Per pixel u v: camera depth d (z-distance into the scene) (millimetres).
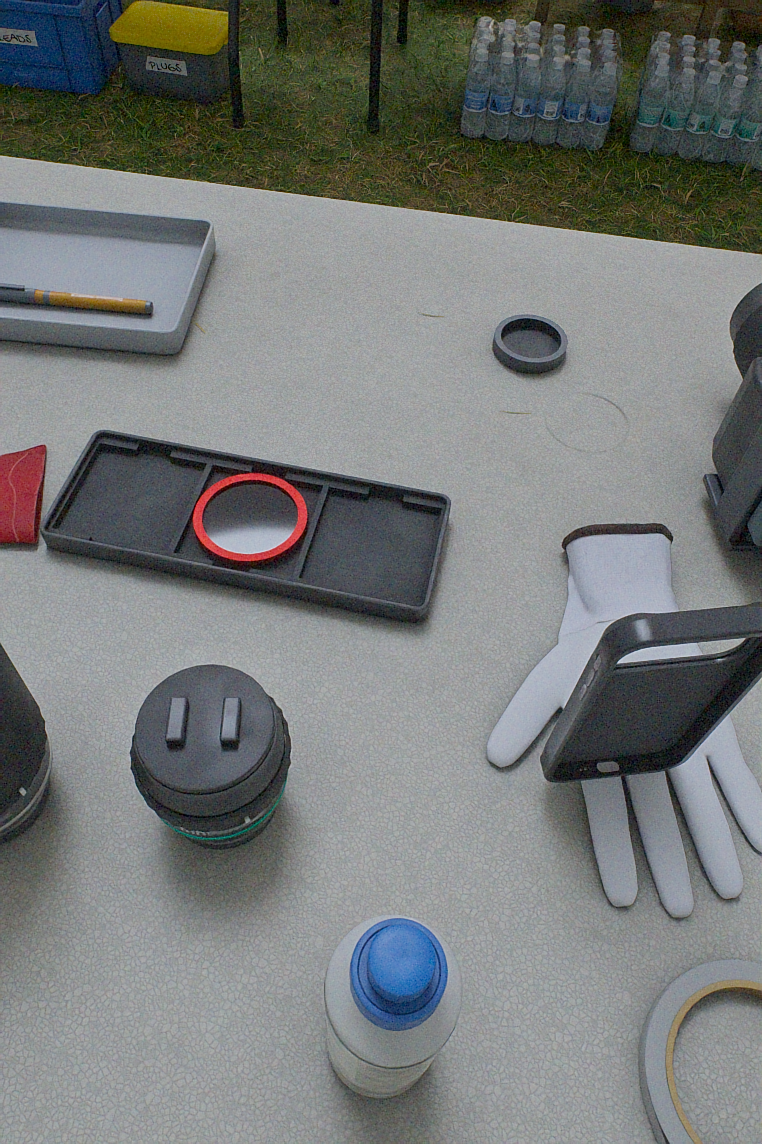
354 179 2175
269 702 400
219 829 398
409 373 667
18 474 583
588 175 2232
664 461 623
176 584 543
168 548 551
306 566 547
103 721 487
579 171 2241
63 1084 384
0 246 731
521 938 428
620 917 436
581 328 707
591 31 2730
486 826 461
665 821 454
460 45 2635
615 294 736
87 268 718
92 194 790
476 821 462
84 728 484
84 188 795
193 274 687
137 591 539
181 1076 388
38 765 411
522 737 480
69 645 514
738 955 428
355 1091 380
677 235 2085
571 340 698
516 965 421
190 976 412
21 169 809
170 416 629
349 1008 287
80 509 566
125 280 711
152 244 741
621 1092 391
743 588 560
